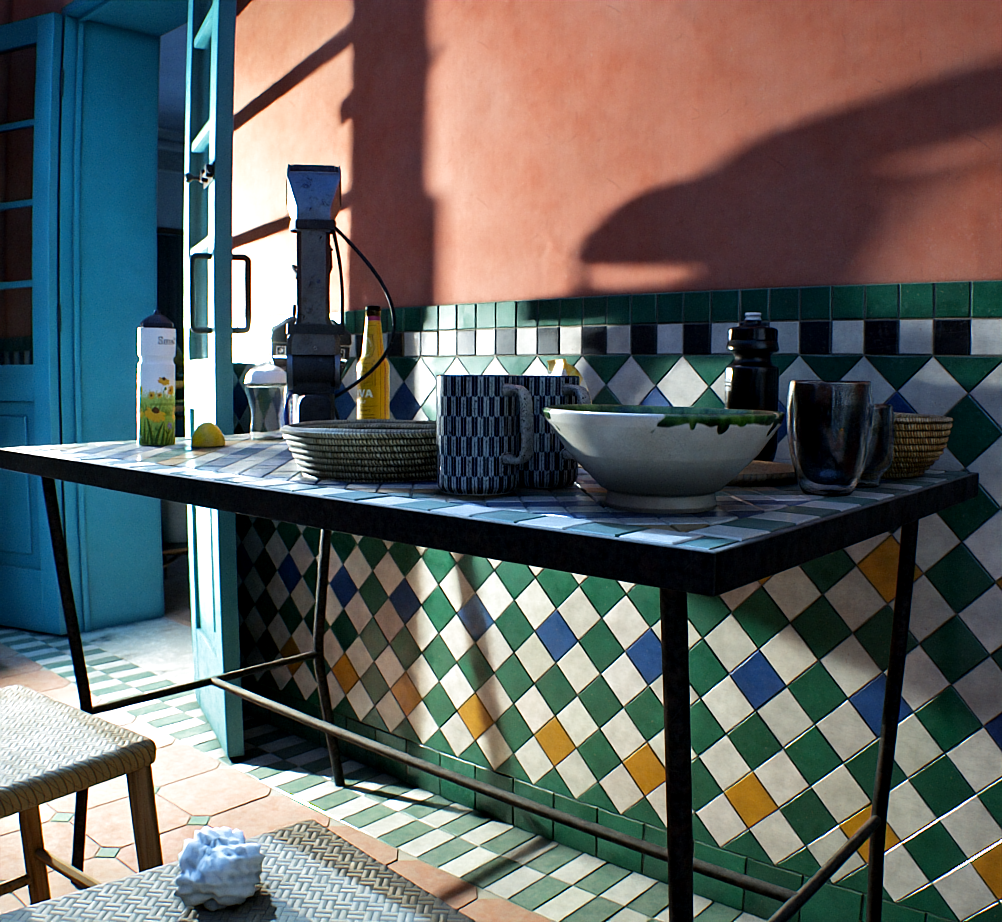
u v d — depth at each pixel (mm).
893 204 1293
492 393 926
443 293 1870
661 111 1526
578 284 1658
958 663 1267
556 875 1641
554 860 1695
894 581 1322
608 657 1658
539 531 751
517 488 1006
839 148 1337
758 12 1400
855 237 1333
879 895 1213
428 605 1944
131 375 3229
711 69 1461
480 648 1857
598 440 796
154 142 3224
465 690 1891
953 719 1274
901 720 1326
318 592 1938
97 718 1160
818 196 1365
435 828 1820
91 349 3110
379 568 2034
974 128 1211
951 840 1280
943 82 1231
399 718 2026
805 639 1417
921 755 1306
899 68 1269
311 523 939
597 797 1692
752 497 939
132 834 1744
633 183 1571
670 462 787
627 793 1648
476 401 923
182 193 8455
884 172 1297
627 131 1571
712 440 775
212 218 2024
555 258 1687
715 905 1533
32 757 1027
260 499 994
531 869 1662
